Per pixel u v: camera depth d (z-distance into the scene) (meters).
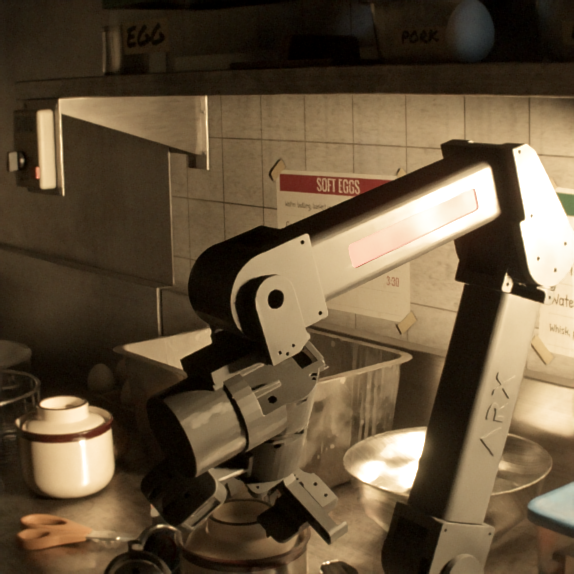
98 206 2.018
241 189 1.671
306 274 0.732
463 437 0.845
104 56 1.600
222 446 0.716
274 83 1.104
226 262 0.723
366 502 1.129
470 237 0.877
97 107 1.600
